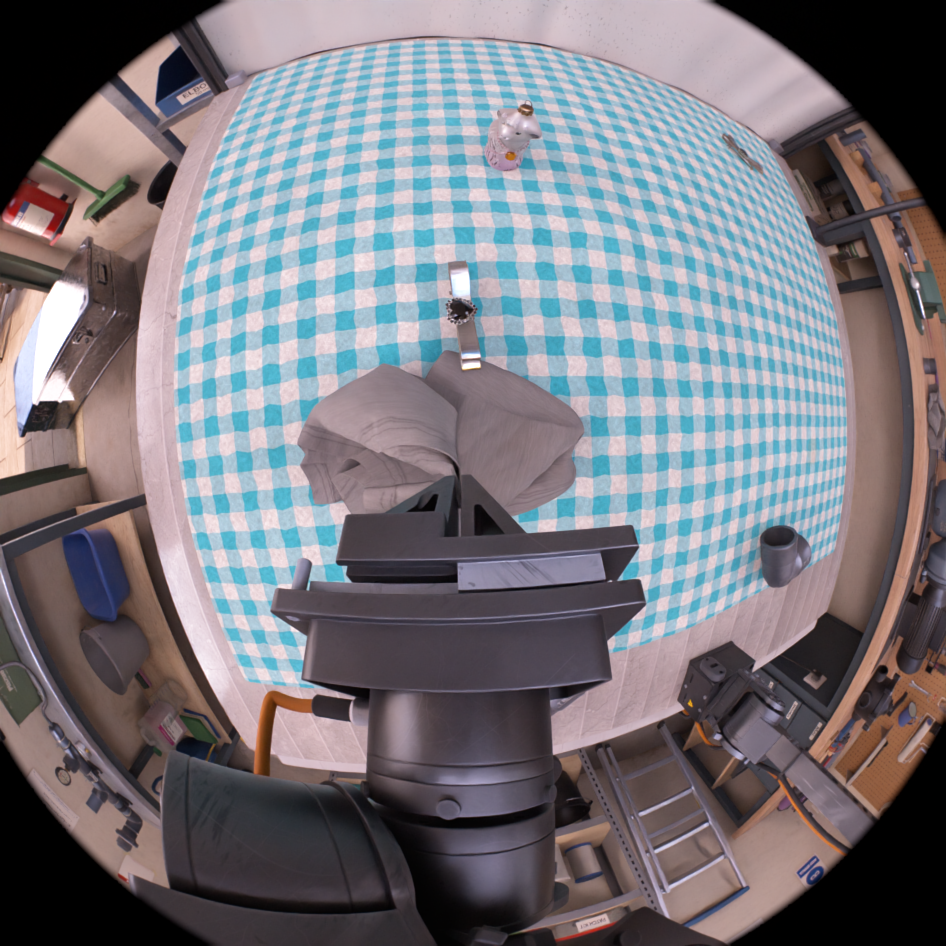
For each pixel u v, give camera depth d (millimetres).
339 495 295
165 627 859
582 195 280
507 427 296
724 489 347
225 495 296
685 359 318
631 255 293
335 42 175
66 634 559
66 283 442
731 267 305
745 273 308
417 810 55
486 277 291
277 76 192
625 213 286
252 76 181
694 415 329
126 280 716
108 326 670
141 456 280
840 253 498
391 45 202
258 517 302
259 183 243
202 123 195
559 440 280
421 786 59
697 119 260
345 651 80
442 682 74
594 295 301
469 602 84
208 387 278
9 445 704
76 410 811
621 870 659
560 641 79
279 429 293
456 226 274
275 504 303
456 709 72
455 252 282
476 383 290
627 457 328
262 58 149
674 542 351
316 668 77
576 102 251
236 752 1160
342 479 288
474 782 59
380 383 250
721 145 272
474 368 285
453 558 93
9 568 214
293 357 285
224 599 312
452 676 75
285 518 305
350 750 363
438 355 299
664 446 332
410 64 220
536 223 278
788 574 321
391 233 271
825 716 461
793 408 349
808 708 550
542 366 309
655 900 312
